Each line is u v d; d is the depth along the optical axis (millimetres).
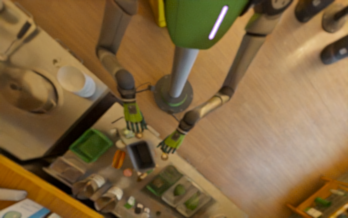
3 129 719
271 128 1776
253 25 407
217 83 1572
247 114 1696
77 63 682
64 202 414
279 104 1708
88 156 758
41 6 1249
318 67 1647
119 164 787
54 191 413
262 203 2055
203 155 1768
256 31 412
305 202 1936
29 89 625
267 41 1518
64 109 726
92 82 656
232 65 529
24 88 622
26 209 375
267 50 1541
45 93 646
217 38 490
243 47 466
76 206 425
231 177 1890
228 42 1480
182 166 875
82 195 678
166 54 1446
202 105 519
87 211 439
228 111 1663
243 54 478
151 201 913
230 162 1833
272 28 405
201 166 1803
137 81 1480
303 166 1970
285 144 1853
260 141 1804
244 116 1699
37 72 671
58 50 661
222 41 1471
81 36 1333
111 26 443
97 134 741
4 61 631
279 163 1916
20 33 611
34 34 637
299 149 1896
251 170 1898
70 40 1332
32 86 624
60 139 782
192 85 1549
